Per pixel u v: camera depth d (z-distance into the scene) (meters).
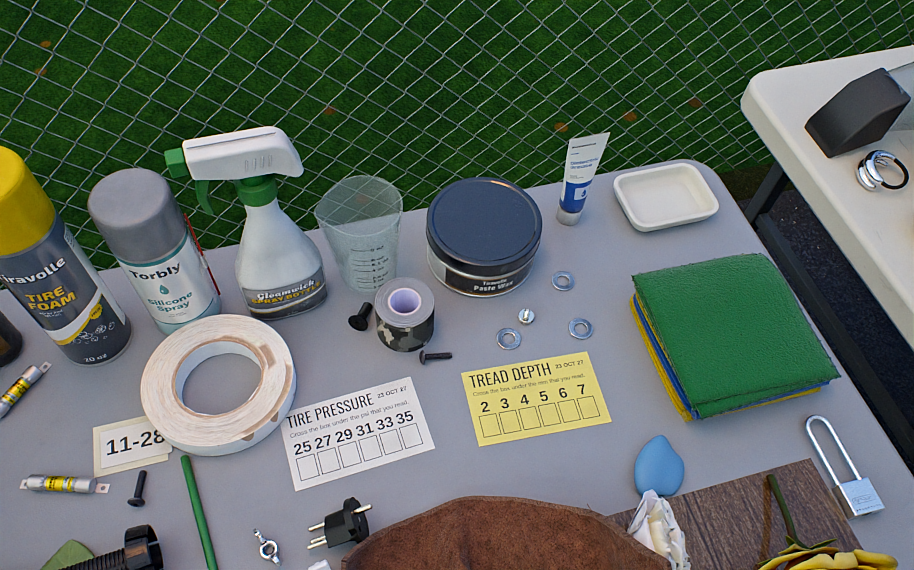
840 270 1.698
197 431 0.619
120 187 0.572
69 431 0.642
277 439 0.645
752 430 0.667
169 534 0.596
